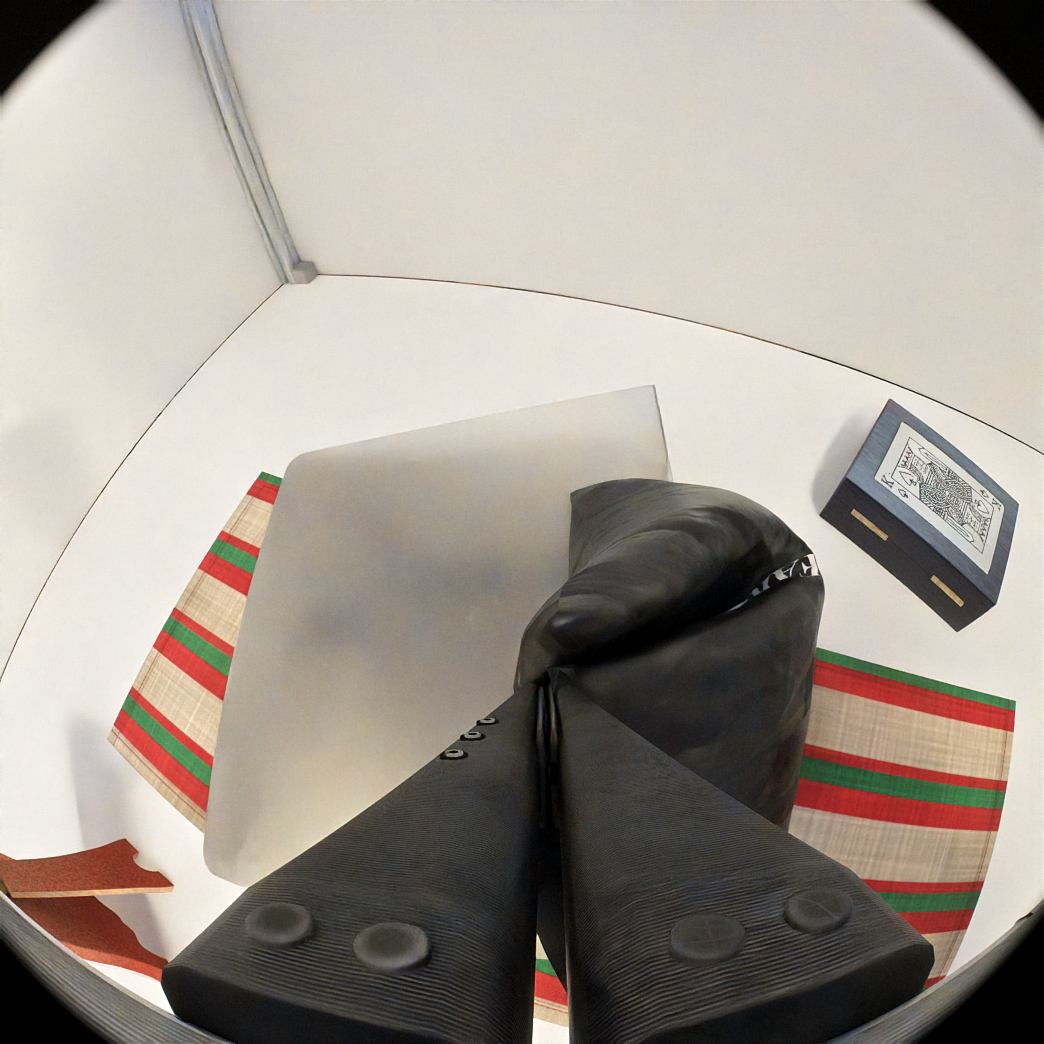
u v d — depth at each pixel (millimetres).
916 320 256
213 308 391
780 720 146
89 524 315
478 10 199
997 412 263
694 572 130
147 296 319
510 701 94
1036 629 190
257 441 333
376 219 378
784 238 264
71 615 270
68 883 118
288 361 380
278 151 335
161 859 183
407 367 354
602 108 240
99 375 301
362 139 310
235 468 322
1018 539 224
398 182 339
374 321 393
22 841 173
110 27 133
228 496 309
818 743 190
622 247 326
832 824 168
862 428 285
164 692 234
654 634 157
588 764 55
